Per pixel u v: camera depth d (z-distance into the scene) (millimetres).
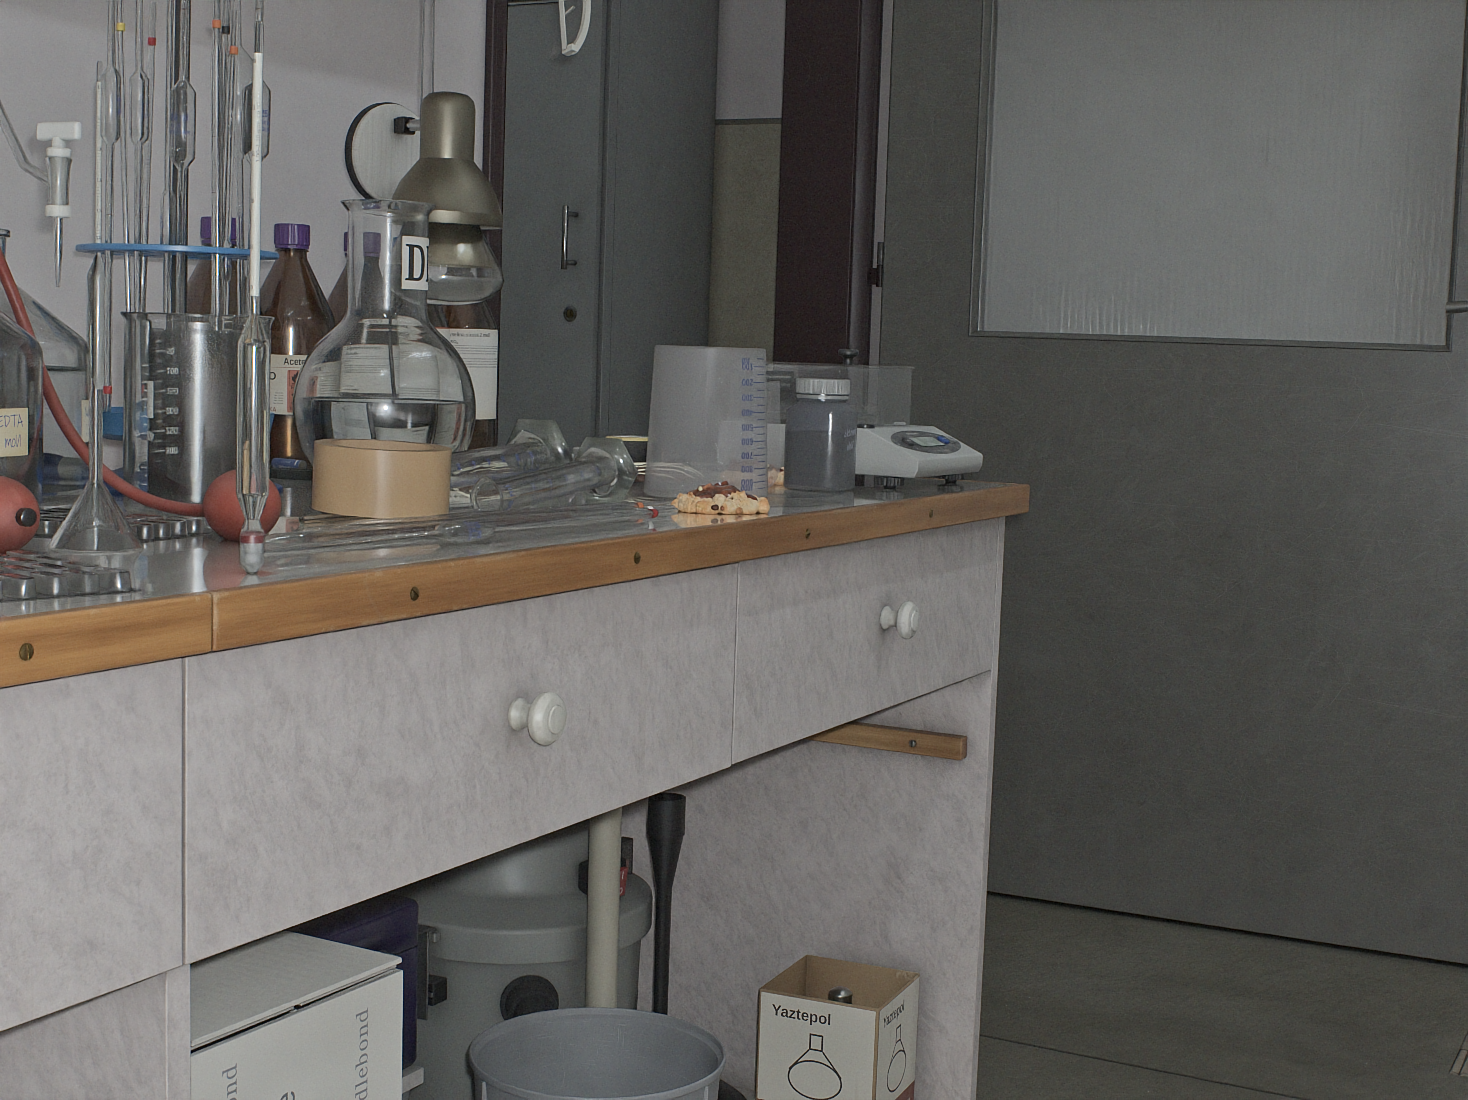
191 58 1974
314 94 2146
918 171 3380
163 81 1943
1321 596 3138
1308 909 3185
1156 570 3252
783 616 1612
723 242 3991
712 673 1509
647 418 3827
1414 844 3103
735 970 2245
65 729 927
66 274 1852
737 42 3942
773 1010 2040
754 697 1576
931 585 1898
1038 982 2954
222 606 988
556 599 1303
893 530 1753
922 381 3406
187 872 1009
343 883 1124
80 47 1843
